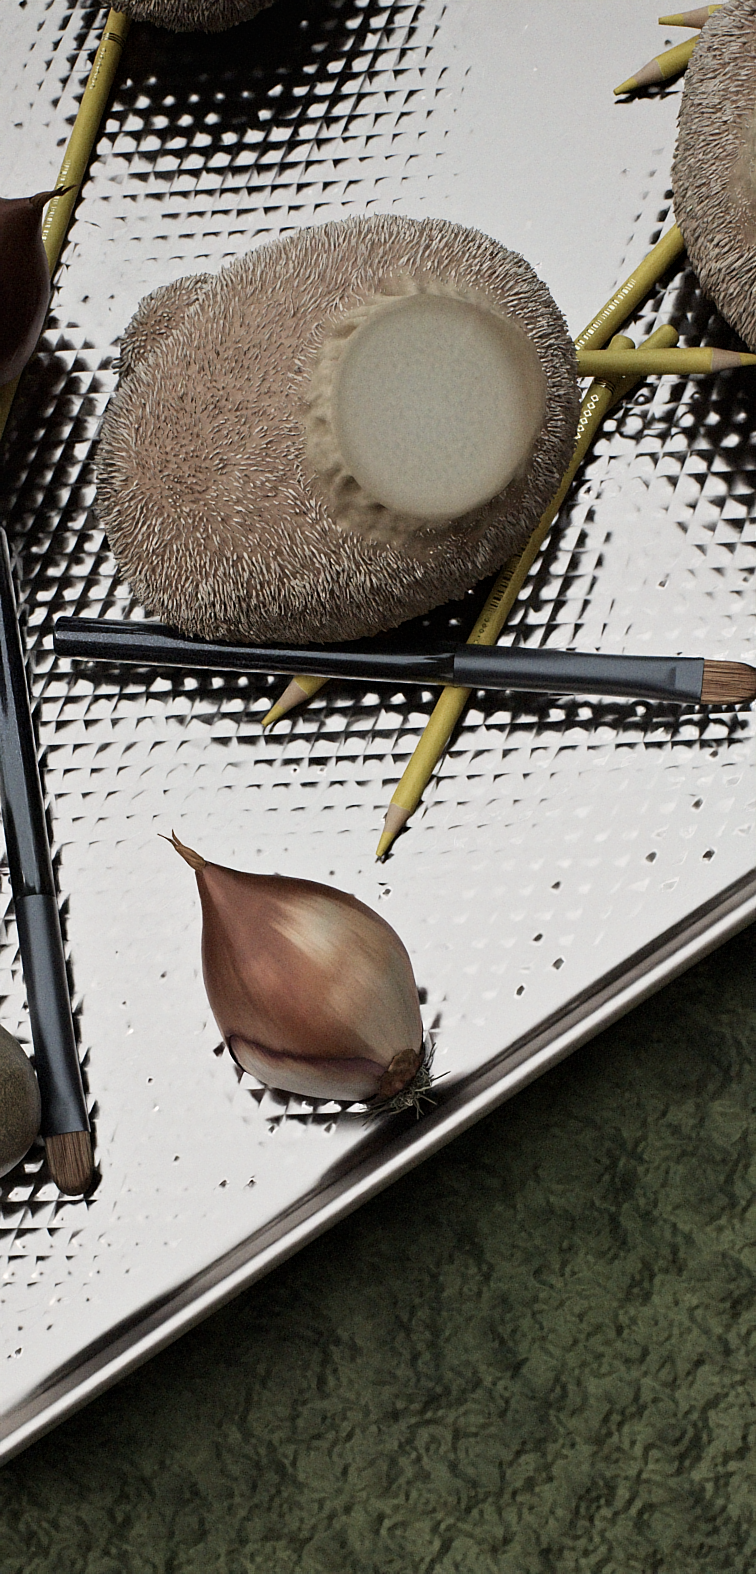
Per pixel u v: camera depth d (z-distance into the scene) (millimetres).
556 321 452
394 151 526
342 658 481
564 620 495
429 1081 466
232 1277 447
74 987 487
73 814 496
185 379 451
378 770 491
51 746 500
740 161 448
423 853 486
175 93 535
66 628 489
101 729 500
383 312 431
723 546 495
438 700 494
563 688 477
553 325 451
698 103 461
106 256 527
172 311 463
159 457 453
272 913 443
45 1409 445
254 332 446
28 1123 455
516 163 522
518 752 489
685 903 477
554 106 524
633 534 498
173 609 467
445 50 531
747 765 483
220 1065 480
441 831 487
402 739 492
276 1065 446
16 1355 469
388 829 483
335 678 497
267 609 459
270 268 453
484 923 481
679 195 473
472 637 488
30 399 520
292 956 439
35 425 519
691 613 492
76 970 488
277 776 493
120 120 535
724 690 472
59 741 500
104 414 518
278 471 443
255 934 441
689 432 502
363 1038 443
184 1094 479
